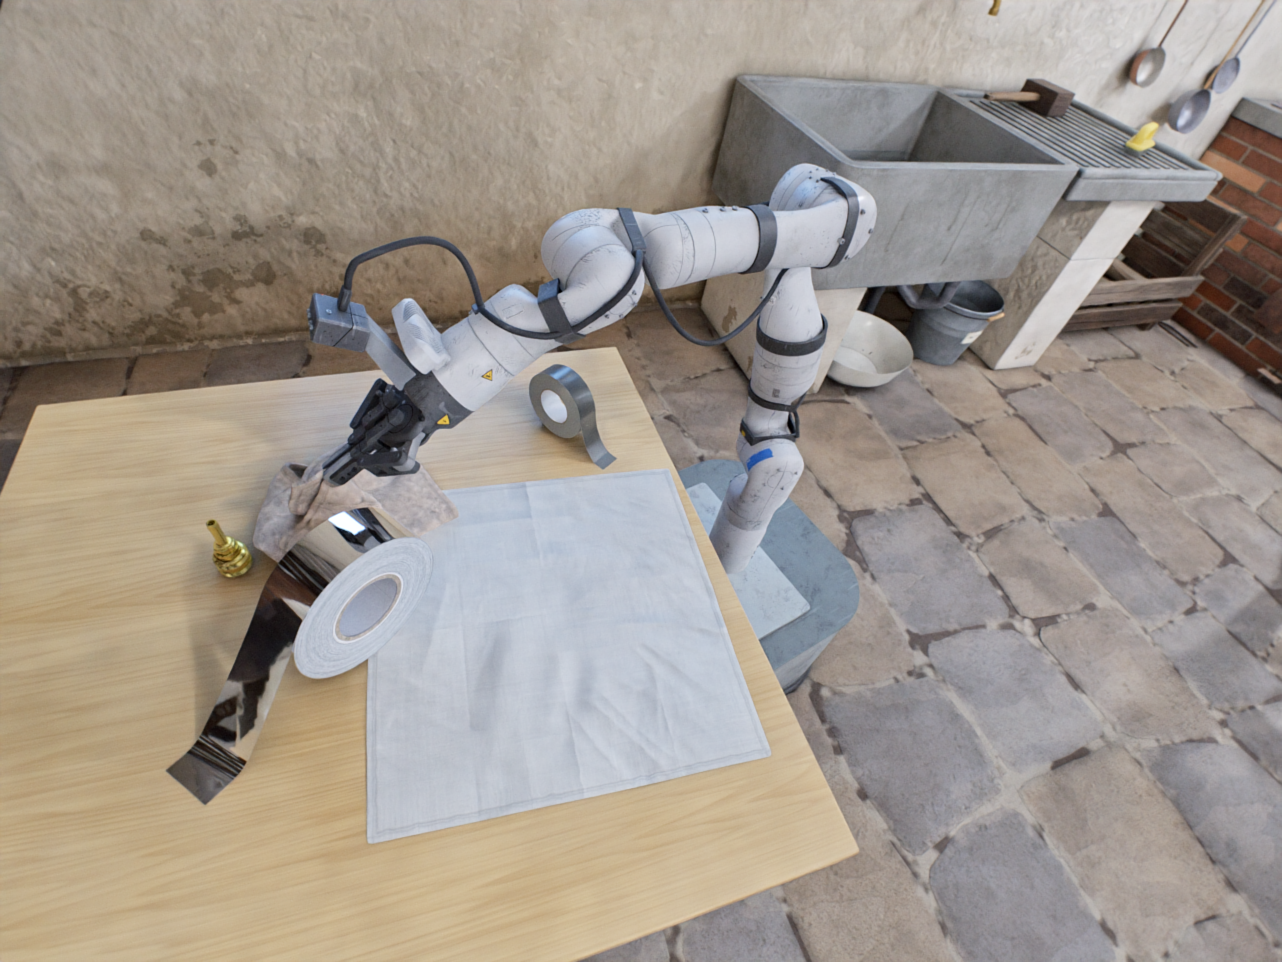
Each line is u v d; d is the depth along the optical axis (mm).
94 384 1760
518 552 693
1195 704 1466
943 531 1758
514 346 551
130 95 1410
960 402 2178
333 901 461
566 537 714
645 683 607
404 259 1920
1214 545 1846
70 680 543
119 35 1325
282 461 741
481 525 711
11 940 417
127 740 517
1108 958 1089
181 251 1703
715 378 2105
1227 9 2094
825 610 1183
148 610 597
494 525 714
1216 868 1214
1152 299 2492
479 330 548
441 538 693
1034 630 1567
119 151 1485
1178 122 2346
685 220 579
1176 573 1751
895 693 1406
